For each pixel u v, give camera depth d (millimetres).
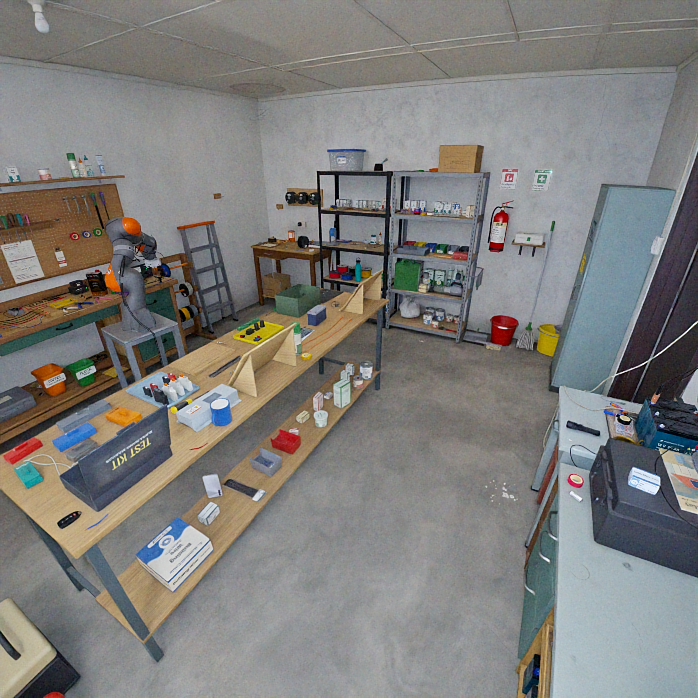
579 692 776
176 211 3765
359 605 1632
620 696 763
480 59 2717
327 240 4764
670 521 970
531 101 3147
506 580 1721
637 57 2467
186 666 1409
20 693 1141
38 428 2737
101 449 1015
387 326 4369
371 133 3926
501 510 2085
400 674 1392
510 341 3974
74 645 1457
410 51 2547
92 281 2832
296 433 2382
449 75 3251
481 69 3013
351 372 3046
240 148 4334
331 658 1444
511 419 2833
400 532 1969
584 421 1651
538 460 2435
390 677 1383
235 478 2060
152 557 1537
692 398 1498
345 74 3239
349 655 1453
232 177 4330
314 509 2106
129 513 1125
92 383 2871
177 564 1512
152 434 1188
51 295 2881
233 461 2449
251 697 1324
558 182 3313
